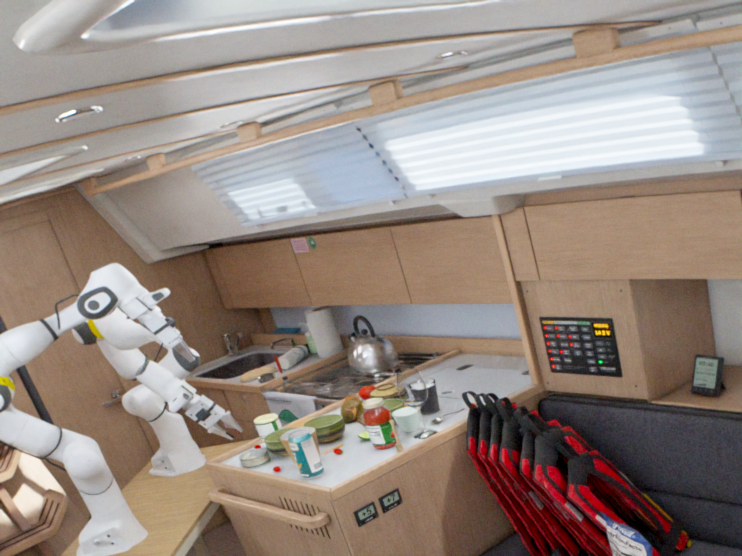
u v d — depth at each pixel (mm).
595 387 2536
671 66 1515
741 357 2566
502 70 1748
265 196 2806
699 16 1396
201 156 2481
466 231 2779
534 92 1772
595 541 2296
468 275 2893
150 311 2247
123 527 2528
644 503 2382
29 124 1007
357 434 2647
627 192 2089
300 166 2532
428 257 2971
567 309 2435
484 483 2610
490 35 1186
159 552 2469
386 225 3095
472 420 2419
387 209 2525
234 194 2905
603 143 1807
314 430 2446
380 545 2391
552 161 1947
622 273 2211
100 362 3755
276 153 2528
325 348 3636
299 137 2392
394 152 2240
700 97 1551
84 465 2341
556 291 2423
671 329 2419
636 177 1865
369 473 2299
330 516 2306
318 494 2276
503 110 1877
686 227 2000
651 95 1609
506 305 3090
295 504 2406
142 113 1268
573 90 1715
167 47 722
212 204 3088
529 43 1521
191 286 3945
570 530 2334
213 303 4045
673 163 1737
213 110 1485
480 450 2314
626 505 2363
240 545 4115
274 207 2846
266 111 1958
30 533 3382
